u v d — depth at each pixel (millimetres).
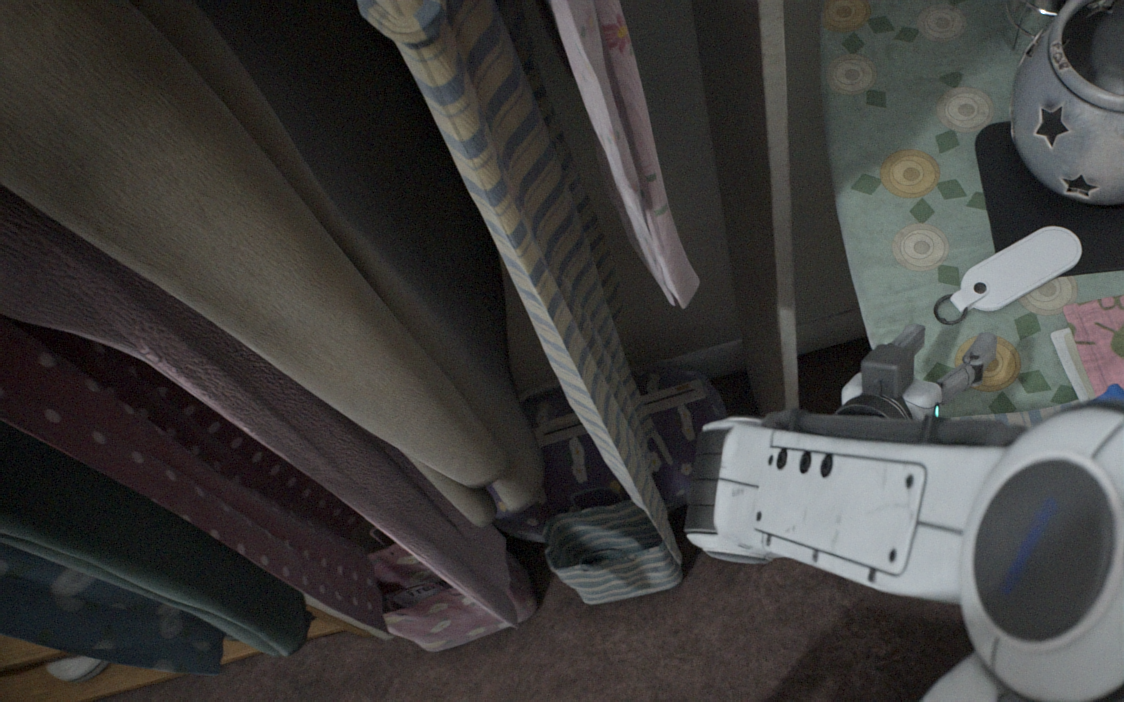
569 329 599
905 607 1510
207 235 410
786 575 1537
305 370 520
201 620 929
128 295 500
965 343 650
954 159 704
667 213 529
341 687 1504
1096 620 164
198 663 913
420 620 1336
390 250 663
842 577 1531
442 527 870
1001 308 658
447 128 458
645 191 503
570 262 665
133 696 1513
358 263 498
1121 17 654
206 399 554
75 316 468
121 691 1450
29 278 448
